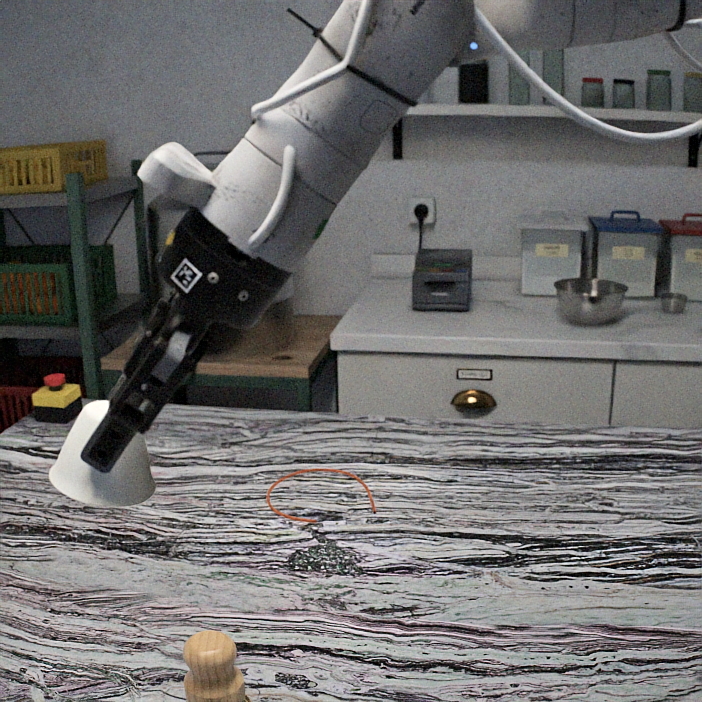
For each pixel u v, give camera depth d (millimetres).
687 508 1122
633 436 1378
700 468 1244
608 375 1828
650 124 2206
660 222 2220
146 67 2410
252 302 497
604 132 467
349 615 919
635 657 814
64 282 2246
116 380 2169
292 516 1140
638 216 2165
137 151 2494
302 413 1524
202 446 1387
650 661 805
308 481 1254
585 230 2330
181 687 795
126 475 526
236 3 2308
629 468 1259
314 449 1368
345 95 458
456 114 2107
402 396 1930
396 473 1274
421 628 891
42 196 2139
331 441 1398
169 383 468
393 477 1261
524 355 1834
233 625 902
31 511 1159
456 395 1904
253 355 2148
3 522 1124
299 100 466
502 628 883
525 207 2342
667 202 2261
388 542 1075
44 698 765
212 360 2127
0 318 2322
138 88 2434
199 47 2365
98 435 505
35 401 1485
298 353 2169
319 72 458
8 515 1145
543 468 1274
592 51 2176
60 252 2539
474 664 825
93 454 501
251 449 1372
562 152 2277
